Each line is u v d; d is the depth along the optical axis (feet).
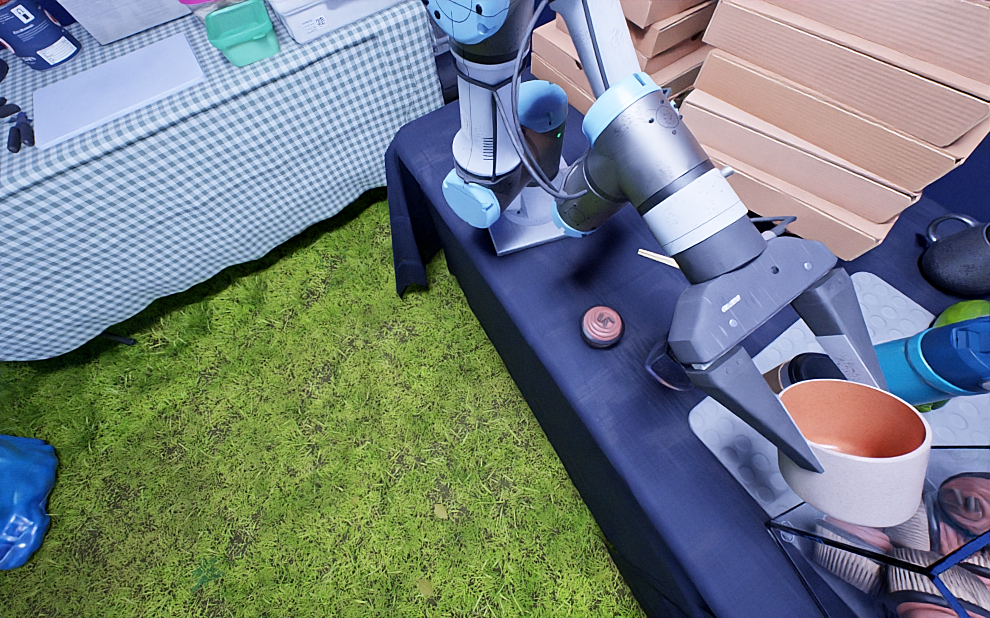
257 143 3.528
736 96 1.359
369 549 3.482
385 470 3.713
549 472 3.591
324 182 4.260
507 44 0.918
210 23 3.113
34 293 3.443
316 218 4.616
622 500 1.797
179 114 3.025
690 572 1.361
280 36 3.370
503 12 0.811
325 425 4.069
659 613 2.122
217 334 4.715
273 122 3.479
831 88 1.148
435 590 3.311
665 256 1.941
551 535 3.402
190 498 3.820
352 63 3.486
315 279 5.005
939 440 1.435
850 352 0.870
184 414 4.265
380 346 4.460
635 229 2.039
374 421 4.049
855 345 0.860
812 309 0.899
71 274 3.517
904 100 1.036
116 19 3.480
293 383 4.325
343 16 3.255
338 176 4.325
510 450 3.791
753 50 1.251
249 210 4.029
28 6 3.187
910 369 1.158
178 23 3.672
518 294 1.920
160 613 3.404
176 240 3.830
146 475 4.009
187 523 3.752
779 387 1.368
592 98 2.352
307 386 4.298
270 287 5.012
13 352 3.754
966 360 1.016
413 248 3.629
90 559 3.661
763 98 1.295
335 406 4.170
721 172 0.846
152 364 4.594
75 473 4.070
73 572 3.642
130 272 3.804
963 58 0.943
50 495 3.973
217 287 5.094
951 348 1.046
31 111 3.170
